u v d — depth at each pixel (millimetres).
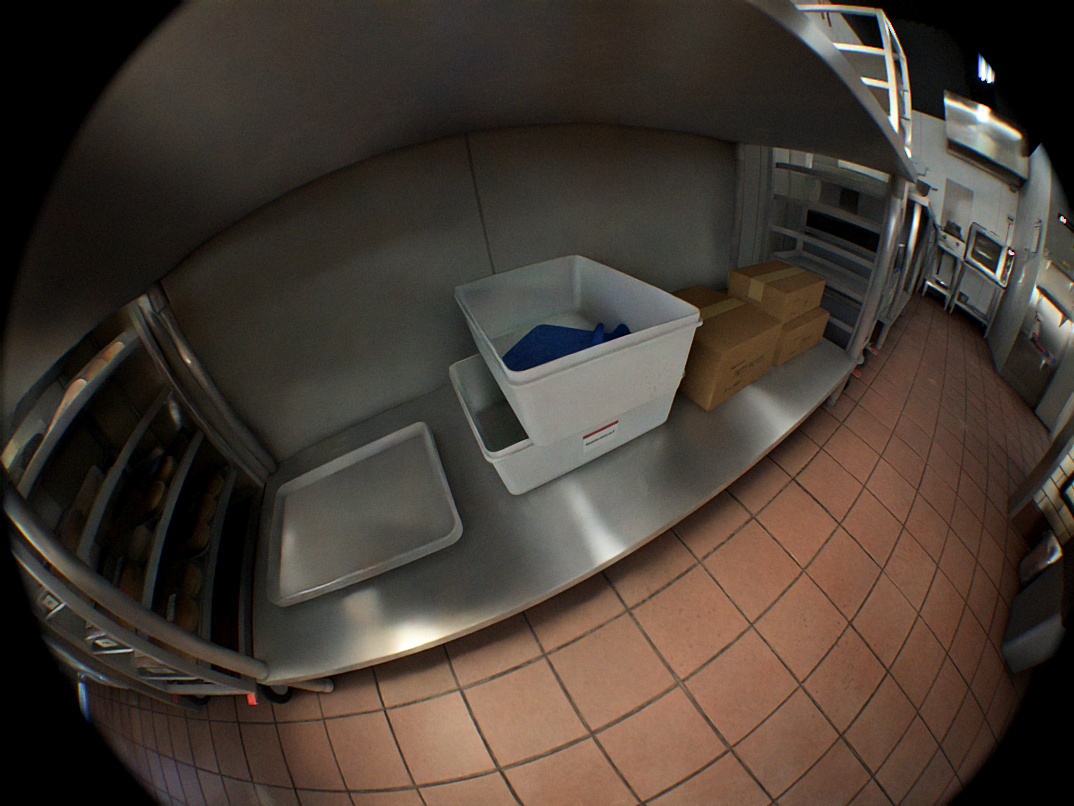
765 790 204
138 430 282
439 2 63
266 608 402
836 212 646
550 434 446
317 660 343
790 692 357
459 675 504
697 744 337
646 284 514
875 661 313
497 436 700
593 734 396
